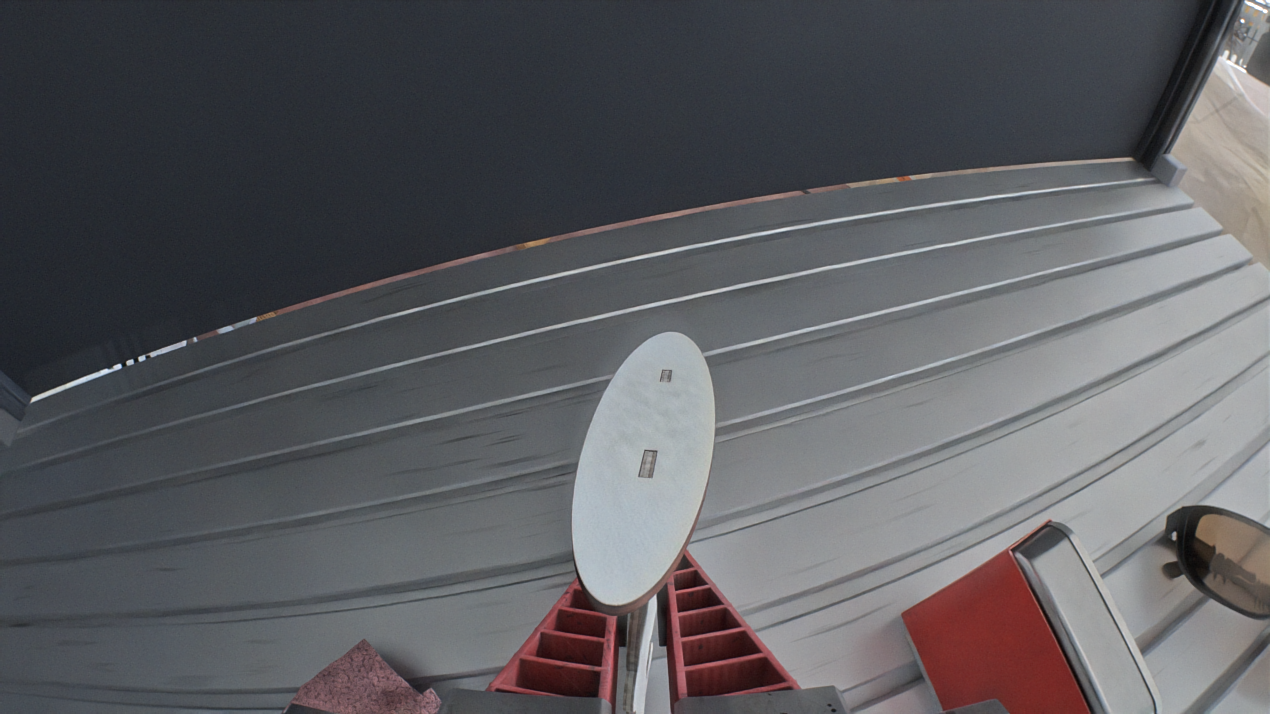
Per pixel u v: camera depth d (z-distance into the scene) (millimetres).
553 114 295
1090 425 229
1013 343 275
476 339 312
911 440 241
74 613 204
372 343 319
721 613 107
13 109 172
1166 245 323
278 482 259
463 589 229
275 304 348
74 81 181
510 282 341
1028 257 317
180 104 220
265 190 279
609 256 348
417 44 242
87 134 206
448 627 206
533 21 248
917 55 299
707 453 132
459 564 225
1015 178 382
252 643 201
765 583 208
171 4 178
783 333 293
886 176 383
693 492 117
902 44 292
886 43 290
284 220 300
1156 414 225
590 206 354
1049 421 235
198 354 334
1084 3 266
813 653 186
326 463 265
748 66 293
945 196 367
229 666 193
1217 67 701
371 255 340
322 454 283
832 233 345
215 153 250
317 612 223
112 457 278
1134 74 322
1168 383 236
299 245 317
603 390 294
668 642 113
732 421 261
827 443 246
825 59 296
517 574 232
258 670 192
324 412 287
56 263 254
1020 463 224
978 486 220
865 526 217
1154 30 283
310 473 261
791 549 216
